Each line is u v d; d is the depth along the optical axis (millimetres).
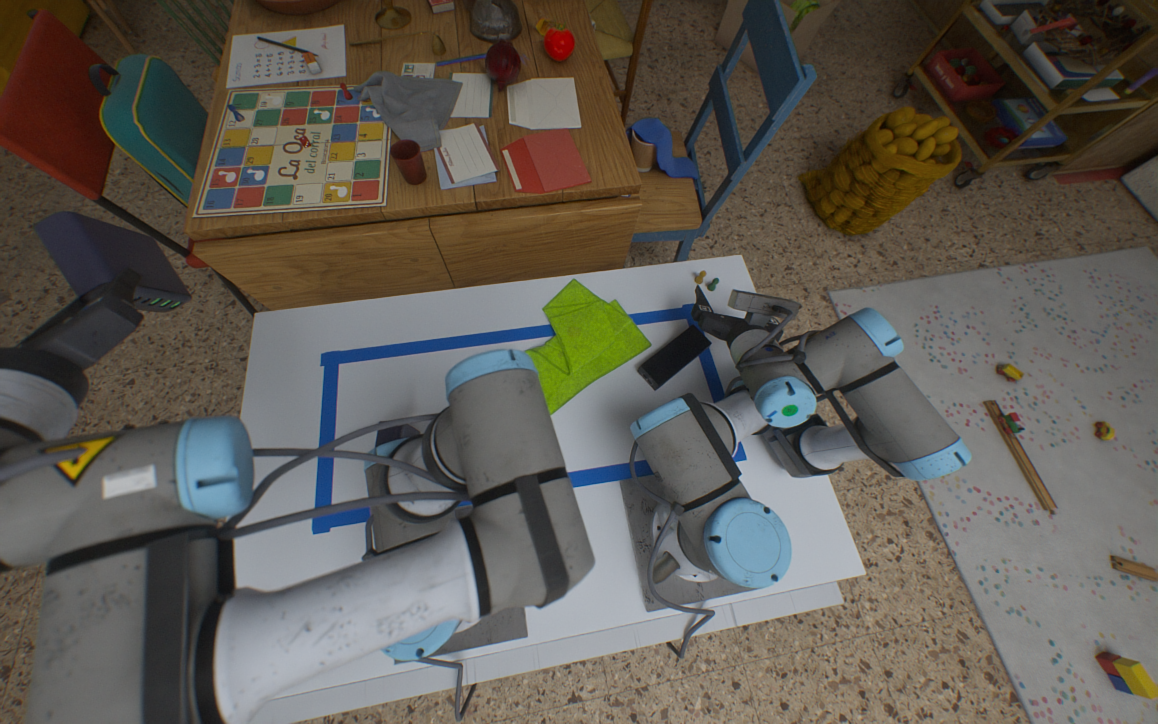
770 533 429
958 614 1218
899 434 411
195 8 1271
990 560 1274
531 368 315
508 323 749
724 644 1165
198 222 754
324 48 955
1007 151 1672
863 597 1225
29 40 796
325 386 689
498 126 881
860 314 441
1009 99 1835
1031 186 1912
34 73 785
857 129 2014
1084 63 1605
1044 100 1540
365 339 725
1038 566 1273
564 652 562
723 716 1102
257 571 582
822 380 451
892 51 2270
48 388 254
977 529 1308
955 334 1581
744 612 589
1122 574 1273
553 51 927
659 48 2197
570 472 651
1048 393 1501
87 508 195
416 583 231
